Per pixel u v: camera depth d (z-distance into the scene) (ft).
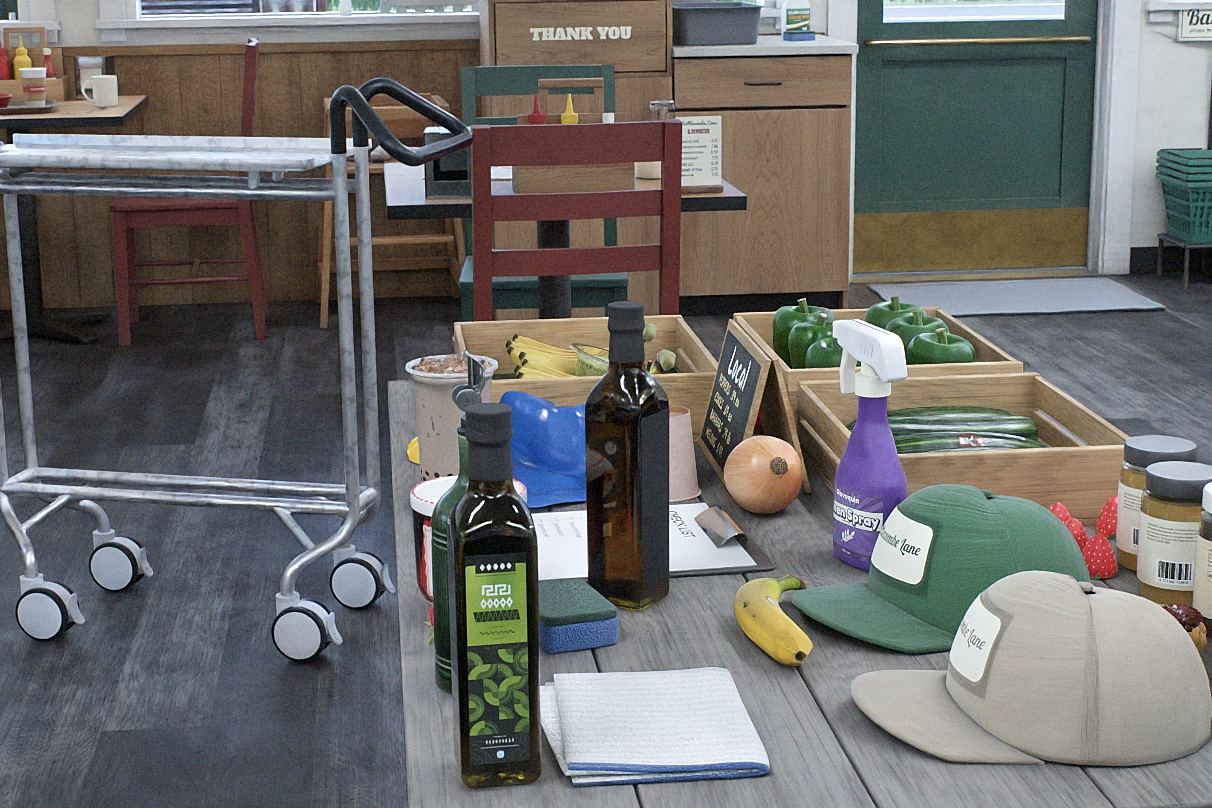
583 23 21.715
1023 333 21.631
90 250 23.618
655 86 21.893
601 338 8.784
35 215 21.914
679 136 12.826
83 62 22.381
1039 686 4.780
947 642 5.530
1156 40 24.472
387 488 16.062
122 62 23.177
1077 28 24.674
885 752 4.862
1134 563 6.134
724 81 21.962
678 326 8.747
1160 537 5.783
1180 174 23.941
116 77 21.652
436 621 5.248
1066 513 6.424
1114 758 4.749
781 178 22.273
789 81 22.039
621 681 5.251
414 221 23.958
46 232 23.517
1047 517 5.720
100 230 23.579
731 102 22.022
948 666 5.066
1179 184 23.979
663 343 8.819
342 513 12.436
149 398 19.185
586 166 14.176
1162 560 5.792
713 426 7.481
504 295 16.650
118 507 15.634
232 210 21.485
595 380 7.645
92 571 13.647
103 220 23.556
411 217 14.002
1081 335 21.493
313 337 21.883
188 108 23.373
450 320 22.711
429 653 5.554
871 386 6.106
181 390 19.495
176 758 10.941
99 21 22.955
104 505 15.692
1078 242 25.285
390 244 23.988
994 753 4.797
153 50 23.155
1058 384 19.291
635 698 5.140
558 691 5.188
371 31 23.437
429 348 21.252
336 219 12.008
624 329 5.722
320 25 23.346
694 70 21.899
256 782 10.624
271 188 12.073
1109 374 19.679
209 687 11.946
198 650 12.553
